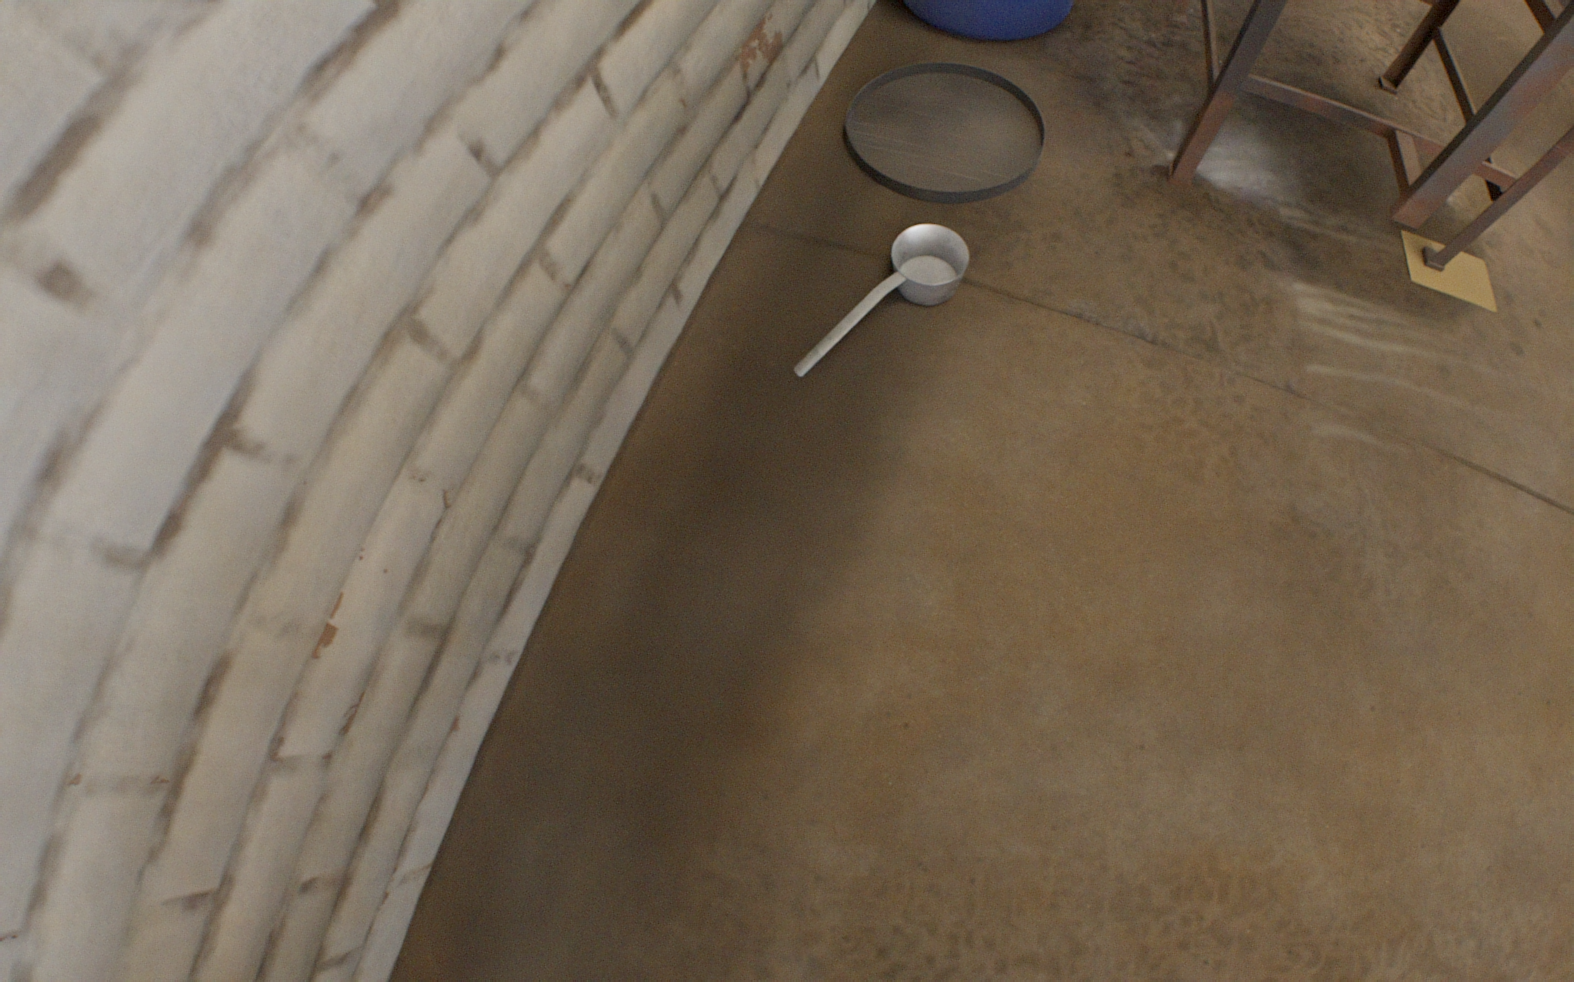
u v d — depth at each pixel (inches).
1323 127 37.85
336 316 15.04
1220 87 29.27
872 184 38.51
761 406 33.88
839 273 36.37
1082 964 23.23
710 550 31.44
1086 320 34.13
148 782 12.32
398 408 18.34
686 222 31.74
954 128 39.56
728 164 33.50
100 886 10.69
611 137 23.77
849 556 30.68
